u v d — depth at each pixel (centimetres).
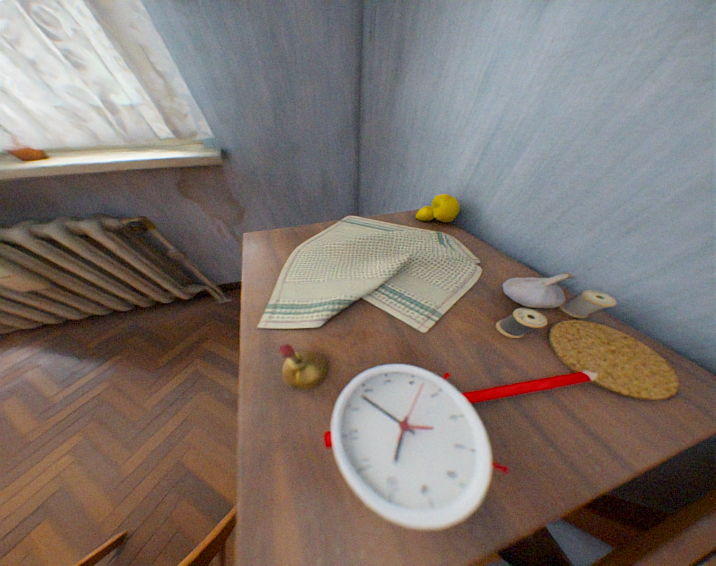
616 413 17.7
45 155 59.0
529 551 53.1
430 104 43.9
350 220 47.1
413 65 44.8
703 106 17.7
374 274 30.0
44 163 54.3
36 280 71.4
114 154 62.9
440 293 28.8
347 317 26.1
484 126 35.1
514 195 34.1
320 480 14.9
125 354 97.4
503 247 38.8
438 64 39.3
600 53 21.8
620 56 20.7
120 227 72.0
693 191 19.4
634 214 23.1
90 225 66.0
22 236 63.0
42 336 106.0
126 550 54.3
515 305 27.2
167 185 74.9
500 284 30.3
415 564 12.1
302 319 25.4
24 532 56.9
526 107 29.0
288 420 17.8
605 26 21.0
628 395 18.4
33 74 37.9
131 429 74.7
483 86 33.2
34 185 65.1
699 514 15.5
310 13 52.5
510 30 28.0
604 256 26.4
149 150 67.5
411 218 47.8
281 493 14.4
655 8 18.3
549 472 15.0
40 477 65.4
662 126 19.8
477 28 31.5
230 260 111.5
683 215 20.3
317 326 24.5
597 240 26.6
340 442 13.6
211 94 59.4
